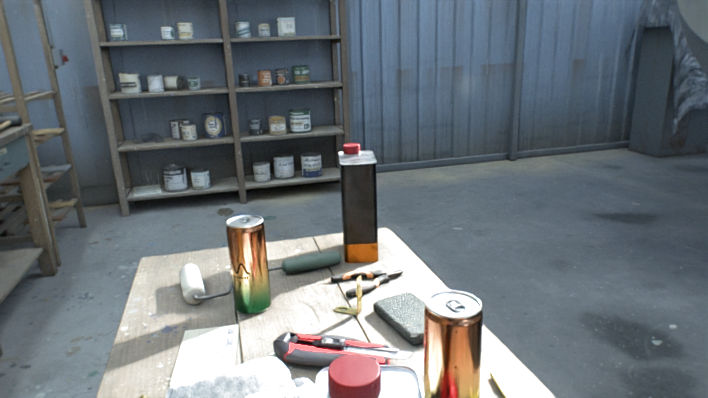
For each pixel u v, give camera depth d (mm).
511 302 2648
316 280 915
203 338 743
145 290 901
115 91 4243
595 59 5645
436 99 5279
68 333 2518
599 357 2184
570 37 5497
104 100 3930
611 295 2686
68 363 2280
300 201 4434
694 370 2087
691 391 1969
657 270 2945
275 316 800
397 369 342
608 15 5507
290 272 935
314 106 4748
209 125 4309
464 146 5530
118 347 734
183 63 4369
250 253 774
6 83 4090
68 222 4116
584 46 5568
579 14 5450
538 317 2502
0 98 3225
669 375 2061
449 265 3097
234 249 774
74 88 4216
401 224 3803
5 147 2624
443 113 5365
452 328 490
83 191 4447
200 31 4335
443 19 5093
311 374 659
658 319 2454
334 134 4457
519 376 642
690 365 2118
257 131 4381
